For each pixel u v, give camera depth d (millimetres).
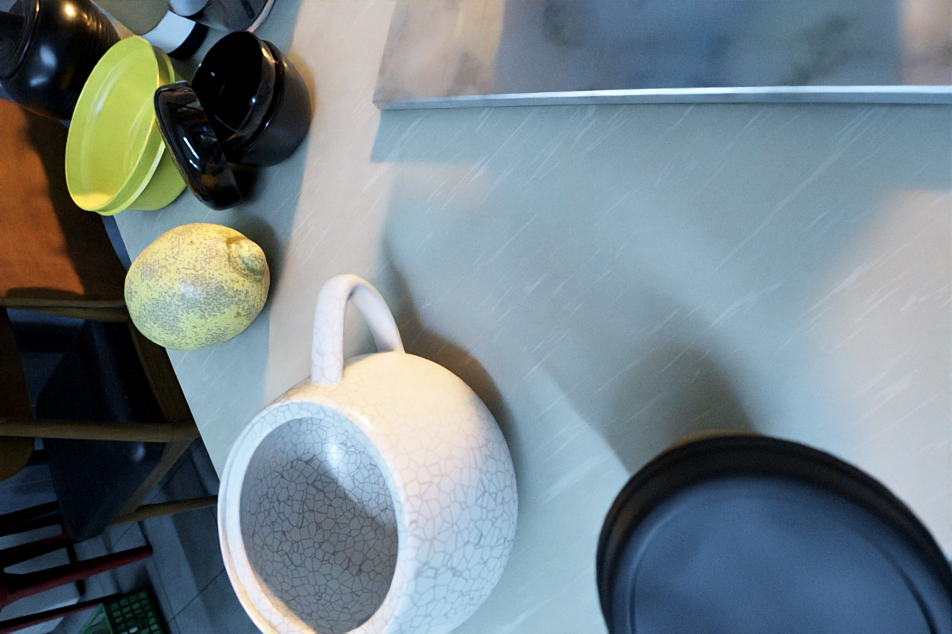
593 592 185
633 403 186
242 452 173
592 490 190
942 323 144
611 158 200
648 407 183
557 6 208
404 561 139
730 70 171
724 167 179
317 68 294
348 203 269
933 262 146
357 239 263
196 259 236
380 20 273
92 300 538
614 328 192
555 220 209
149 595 1491
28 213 589
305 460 231
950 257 145
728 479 79
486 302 221
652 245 189
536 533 199
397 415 155
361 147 269
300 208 287
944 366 143
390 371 176
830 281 159
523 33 214
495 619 203
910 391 146
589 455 192
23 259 529
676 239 185
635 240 192
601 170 202
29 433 679
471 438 165
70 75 345
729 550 79
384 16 272
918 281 148
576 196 206
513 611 199
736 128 178
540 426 203
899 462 145
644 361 186
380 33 272
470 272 227
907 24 147
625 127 199
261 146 265
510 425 209
